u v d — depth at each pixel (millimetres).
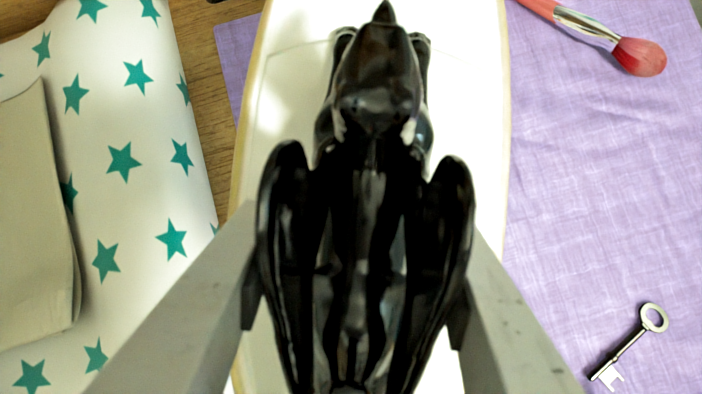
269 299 90
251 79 159
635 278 393
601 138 414
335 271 120
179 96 407
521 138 418
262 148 153
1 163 411
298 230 99
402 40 94
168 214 357
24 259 393
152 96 380
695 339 382
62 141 398
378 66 91
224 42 452
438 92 156
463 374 89
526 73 427
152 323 72
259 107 155
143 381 61
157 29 405
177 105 398
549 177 411
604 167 409
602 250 398
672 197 402
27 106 412
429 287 95
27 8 438
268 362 143
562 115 419
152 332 70
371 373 122
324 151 119
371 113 90
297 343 104
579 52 427
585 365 385
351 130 94
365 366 119
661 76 418
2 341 364
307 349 112
